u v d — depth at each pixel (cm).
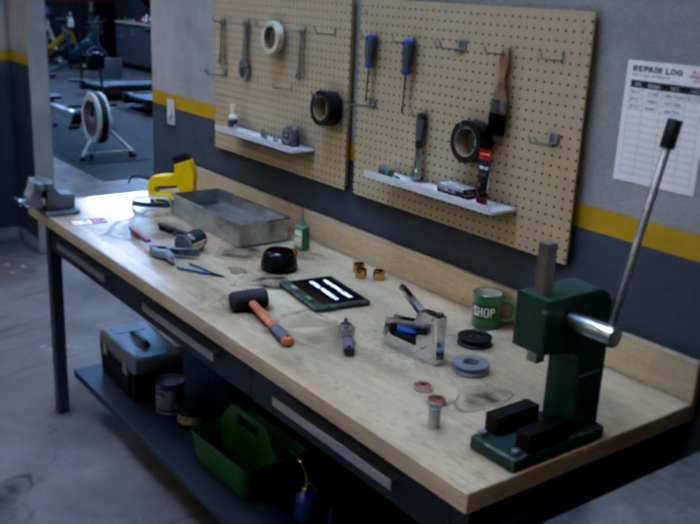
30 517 304.3
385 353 223.4
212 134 373.3
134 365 341.8
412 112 257.2
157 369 347.2
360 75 283.3
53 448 349.1
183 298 255.7
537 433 171.3
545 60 222.4
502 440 176.3
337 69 292.6
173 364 350.6
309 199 321.1
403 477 186.8
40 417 373.0
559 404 182.4
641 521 156.4
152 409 342.9
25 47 554.0
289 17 310.9
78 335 459.3
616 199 214.0
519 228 237.4
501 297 239.9
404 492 187.2
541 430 172.4
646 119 204.0
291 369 211.7
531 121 228.8
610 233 216.7
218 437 313.3
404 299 262.7
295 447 300.3
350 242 300.8
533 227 233.4
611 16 207.9
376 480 189.7
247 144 346.5
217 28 352.6
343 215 305.6
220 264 287.7
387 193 280.6
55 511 308.3
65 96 1350.3
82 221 330.4
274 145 312.2
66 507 310.9
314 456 313.9
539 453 173.2
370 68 278.7
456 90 249.3
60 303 363.8
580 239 224.4
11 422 367.8
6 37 578.1
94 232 317.3
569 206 222.8
